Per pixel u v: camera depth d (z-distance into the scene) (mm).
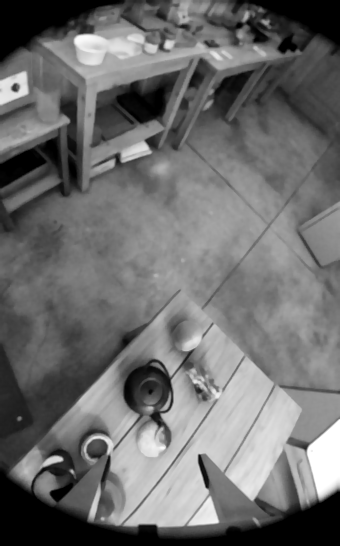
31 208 1465
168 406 603
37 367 1199
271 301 1909
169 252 1721
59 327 1307
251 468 618
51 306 1327
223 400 659
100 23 1043
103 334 1380
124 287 1518
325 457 670
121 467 515
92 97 1010
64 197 1571
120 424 549
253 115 2787
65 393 1207
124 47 1037
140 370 551
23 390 1137
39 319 1281
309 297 2083
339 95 2900
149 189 1843
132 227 1681
